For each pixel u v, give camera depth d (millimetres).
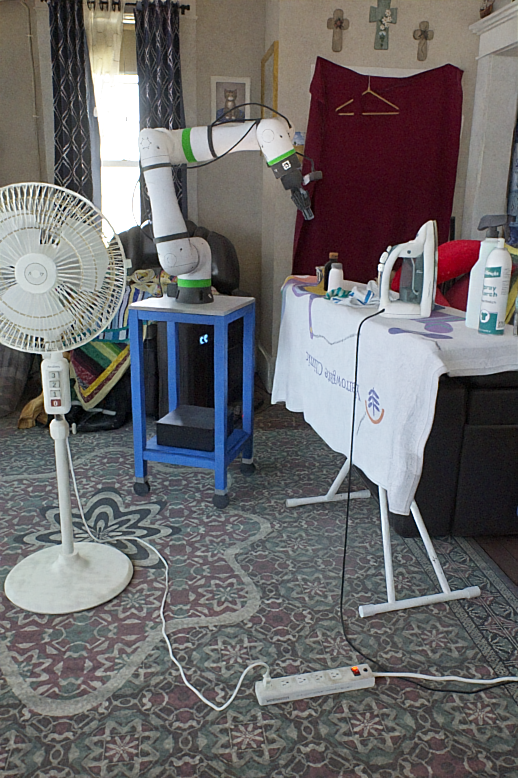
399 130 3939
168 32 4000
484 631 1948
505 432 2311
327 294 2203
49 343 1868
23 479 2927
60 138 4134
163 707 1638
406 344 1634
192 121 4281
